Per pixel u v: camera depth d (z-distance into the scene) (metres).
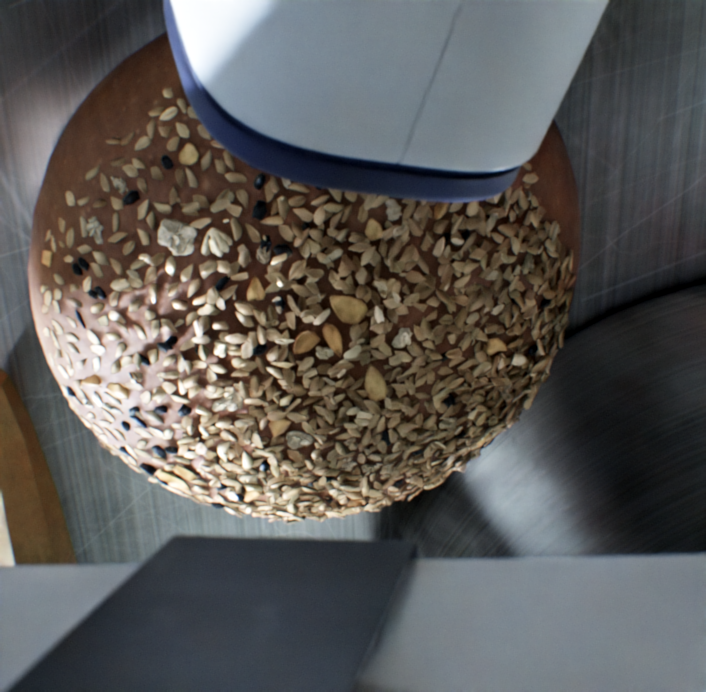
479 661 0.081
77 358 0.284
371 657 0.082
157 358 0.276
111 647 0.076
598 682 0.078
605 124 0.338
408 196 0.147
